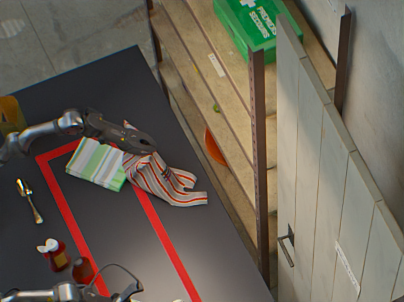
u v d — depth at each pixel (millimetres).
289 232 3717
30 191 3990
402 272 2567
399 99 3042
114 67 4233
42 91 4173
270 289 4756
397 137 3195
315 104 2730
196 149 4860
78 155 4043
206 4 3475
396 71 2970
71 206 3983
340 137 2627
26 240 3919
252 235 4306
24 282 3854
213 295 3870
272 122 3706
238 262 3926
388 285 2738
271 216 4344
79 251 3912
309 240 3463
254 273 3912
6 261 3882
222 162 4337
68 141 4091
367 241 2768
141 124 4136
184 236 3957
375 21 2953
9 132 3919
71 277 3870
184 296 3863
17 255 3894
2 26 5236
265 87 3361
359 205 2704
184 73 4169
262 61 3042
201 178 4056
